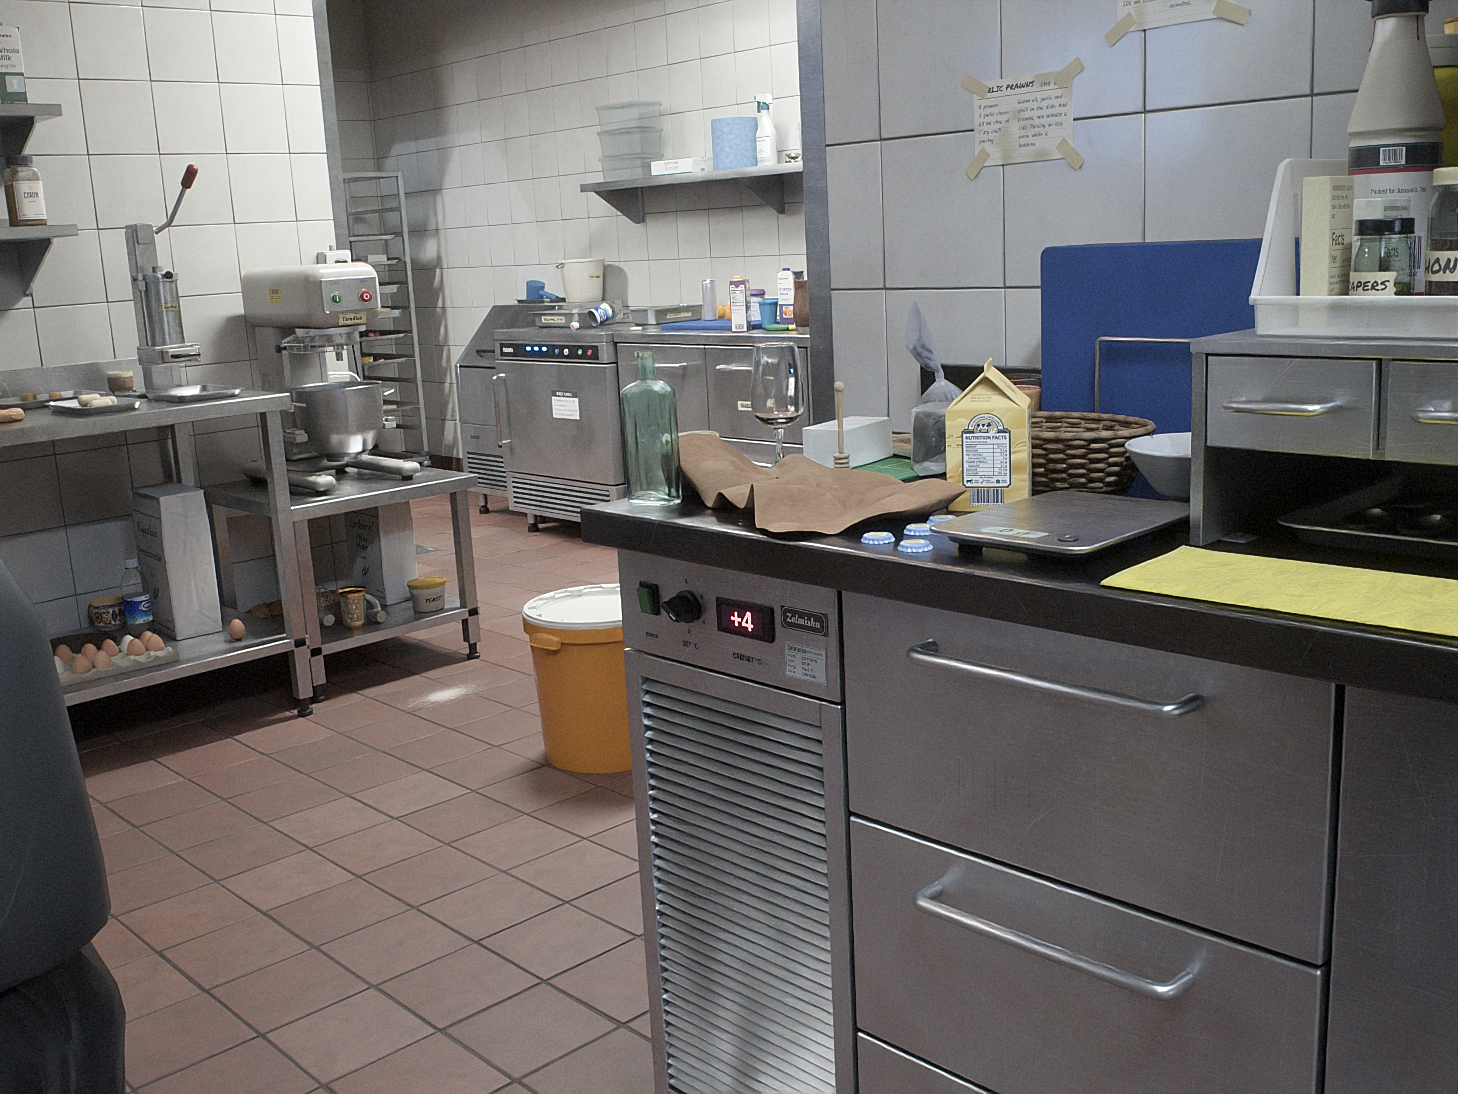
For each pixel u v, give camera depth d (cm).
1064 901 124.4
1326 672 98.3
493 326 650.7
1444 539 112.8
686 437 159.5
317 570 455.2
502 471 640.0
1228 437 119.8
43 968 41.9
